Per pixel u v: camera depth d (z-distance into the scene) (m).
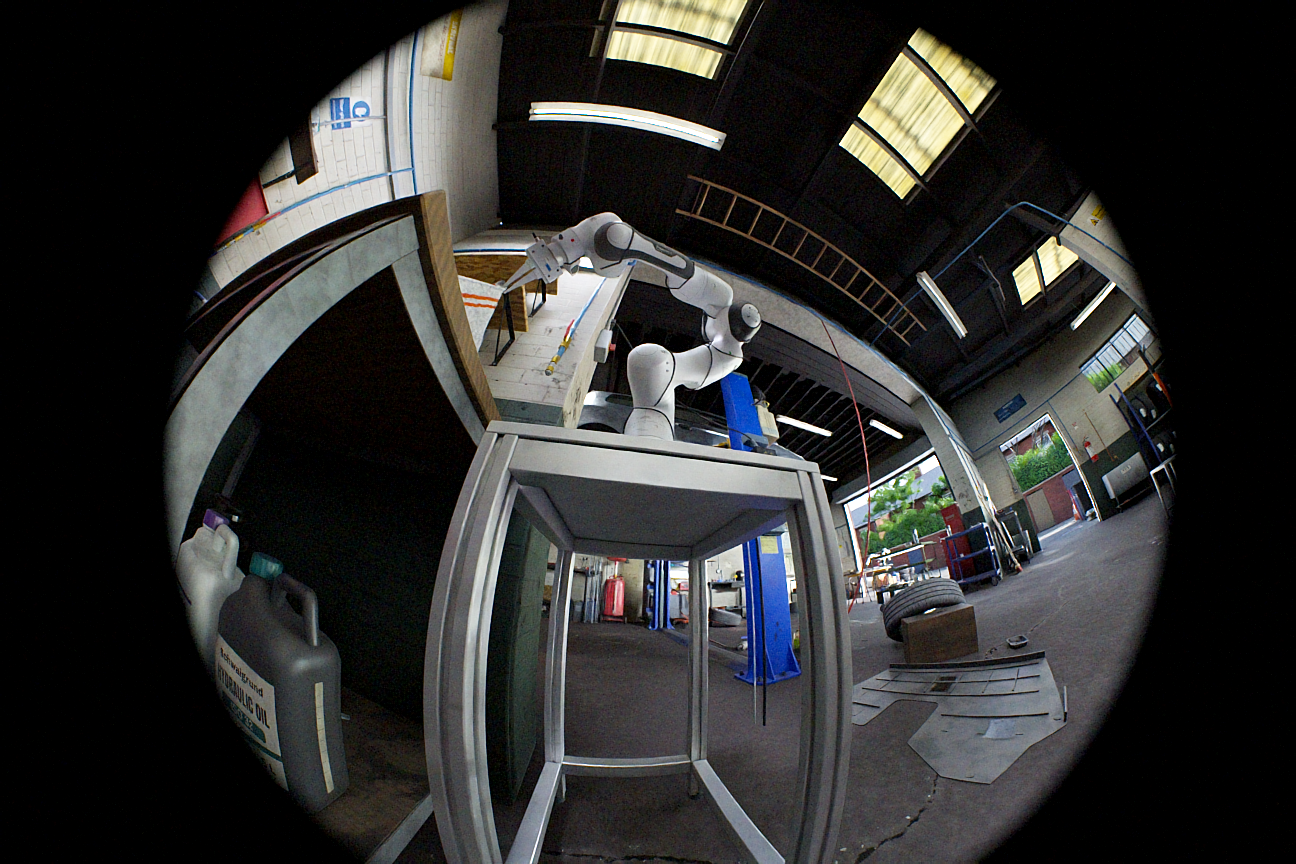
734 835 0.130
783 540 6.788
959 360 2.661
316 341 0.138
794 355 3.058
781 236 1.941
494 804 0.165
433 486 0.496
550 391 0.751
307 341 0.127
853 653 1.280
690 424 3.020
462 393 0.293
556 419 0.707
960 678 0.405
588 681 1.144
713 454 0.255
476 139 0.651
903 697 0.508
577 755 0.447
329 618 0.215
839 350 2.656
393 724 0.157
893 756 0.249
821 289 2.454
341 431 0.347
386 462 0.439
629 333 3.692
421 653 0.308
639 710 0.836
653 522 0.454
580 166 1.219
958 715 0.240
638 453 0.239
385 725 0.141
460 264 0.736
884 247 1.657
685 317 2.716
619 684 1.156
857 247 1.791
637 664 1.616
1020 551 1.440
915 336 2.630
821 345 2.639
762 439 2.039
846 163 0.986
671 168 1.389
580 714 0.730
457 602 0.136
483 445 0.204
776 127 0.867
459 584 0.143
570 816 0.200
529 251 0.401
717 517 0.425
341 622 0.232
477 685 0.123
